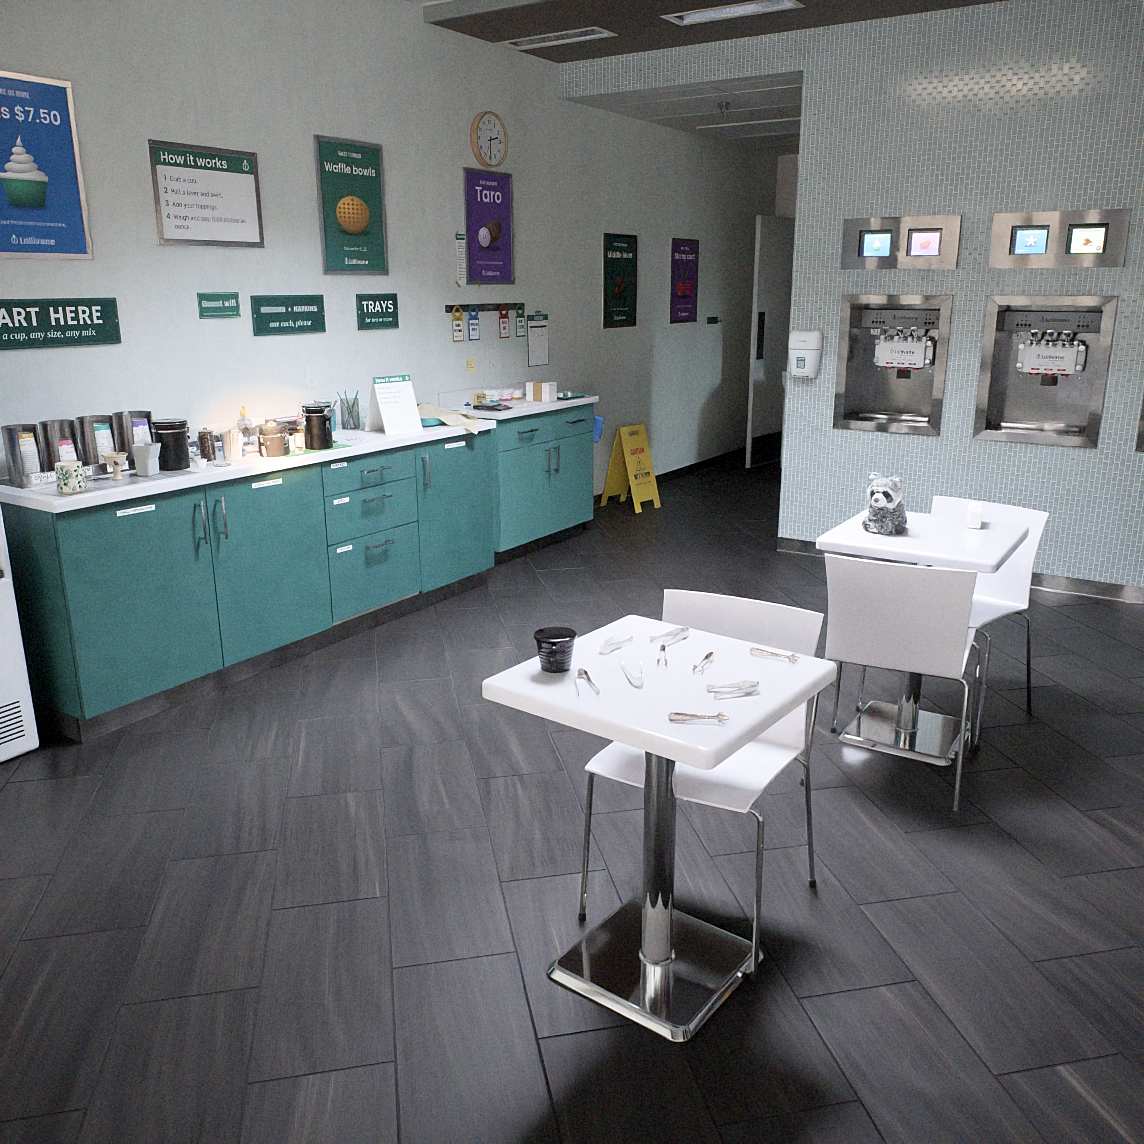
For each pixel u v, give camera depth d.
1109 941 2.516
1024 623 4.855
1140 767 3.415
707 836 2.996
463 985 2.363
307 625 4.376
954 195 5.171
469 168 5.653
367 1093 2.049
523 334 6.277
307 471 4.246
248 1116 1.993
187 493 3.768
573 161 6.504
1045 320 5.259
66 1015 2.269
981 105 5.009
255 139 4.463
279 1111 2.005
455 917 2.617
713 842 2.963
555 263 6.504
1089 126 4.781
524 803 3.187
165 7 4.019
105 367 4.032
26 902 2.683
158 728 3.729
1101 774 3.367
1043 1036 2.200
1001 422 5.466
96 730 3.652
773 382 8.909
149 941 2.523
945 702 3.946
